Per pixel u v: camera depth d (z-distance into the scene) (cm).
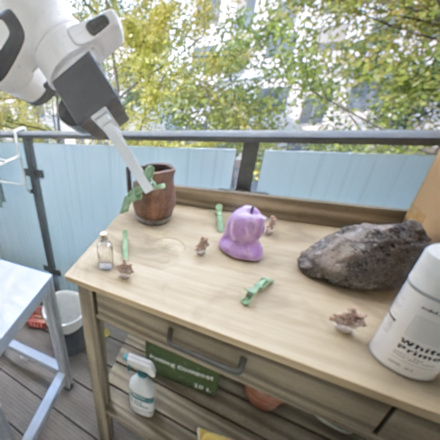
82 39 35.4
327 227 69.8
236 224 61.3
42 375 128.3
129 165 34.2
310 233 68.4
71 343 129.3
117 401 92.5
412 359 36.2
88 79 32.9
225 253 65.7
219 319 49.5
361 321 42.4
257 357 47.7
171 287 58.0
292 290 53.2
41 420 99.6
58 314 101.3
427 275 32.9
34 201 141.0
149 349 94.3
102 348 78.6
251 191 82.3
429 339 34.2
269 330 46.3
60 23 36.2
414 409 34.9
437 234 49.9
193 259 65.2
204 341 53.0
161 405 89.7
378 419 40.4
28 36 38.4
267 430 80.3
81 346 135.1
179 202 90.4
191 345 55.4
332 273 51.3
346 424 43.9
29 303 82.8
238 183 82.0
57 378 112.8
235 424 83.5
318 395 44.2
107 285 61.0
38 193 136.8
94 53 38.5
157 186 34.5
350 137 63.5
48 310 98.9
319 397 44.3
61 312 143.9
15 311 80.5
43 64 38.3
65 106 37.4
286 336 45.0
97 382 84.6
